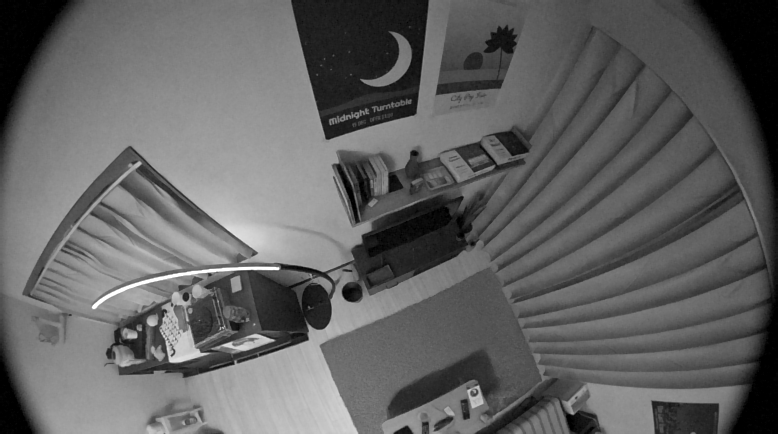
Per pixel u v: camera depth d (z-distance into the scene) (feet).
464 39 1.914
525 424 4.056
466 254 7.297
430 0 1.392
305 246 4.980
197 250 3.251
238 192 2.728
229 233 3.301
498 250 6.640
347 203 2.919
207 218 2.755
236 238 3.508
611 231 2.641
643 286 2.118
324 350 6.176
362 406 5.521
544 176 3.981
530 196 4.628
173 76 1.082
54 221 0.872
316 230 4.588
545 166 3.766
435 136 3.471
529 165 4.250
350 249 6.239
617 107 1.750
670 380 1.389
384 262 5.800
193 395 5.259
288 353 6.125
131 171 1.572
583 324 3.825
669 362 1.506
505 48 2.117
